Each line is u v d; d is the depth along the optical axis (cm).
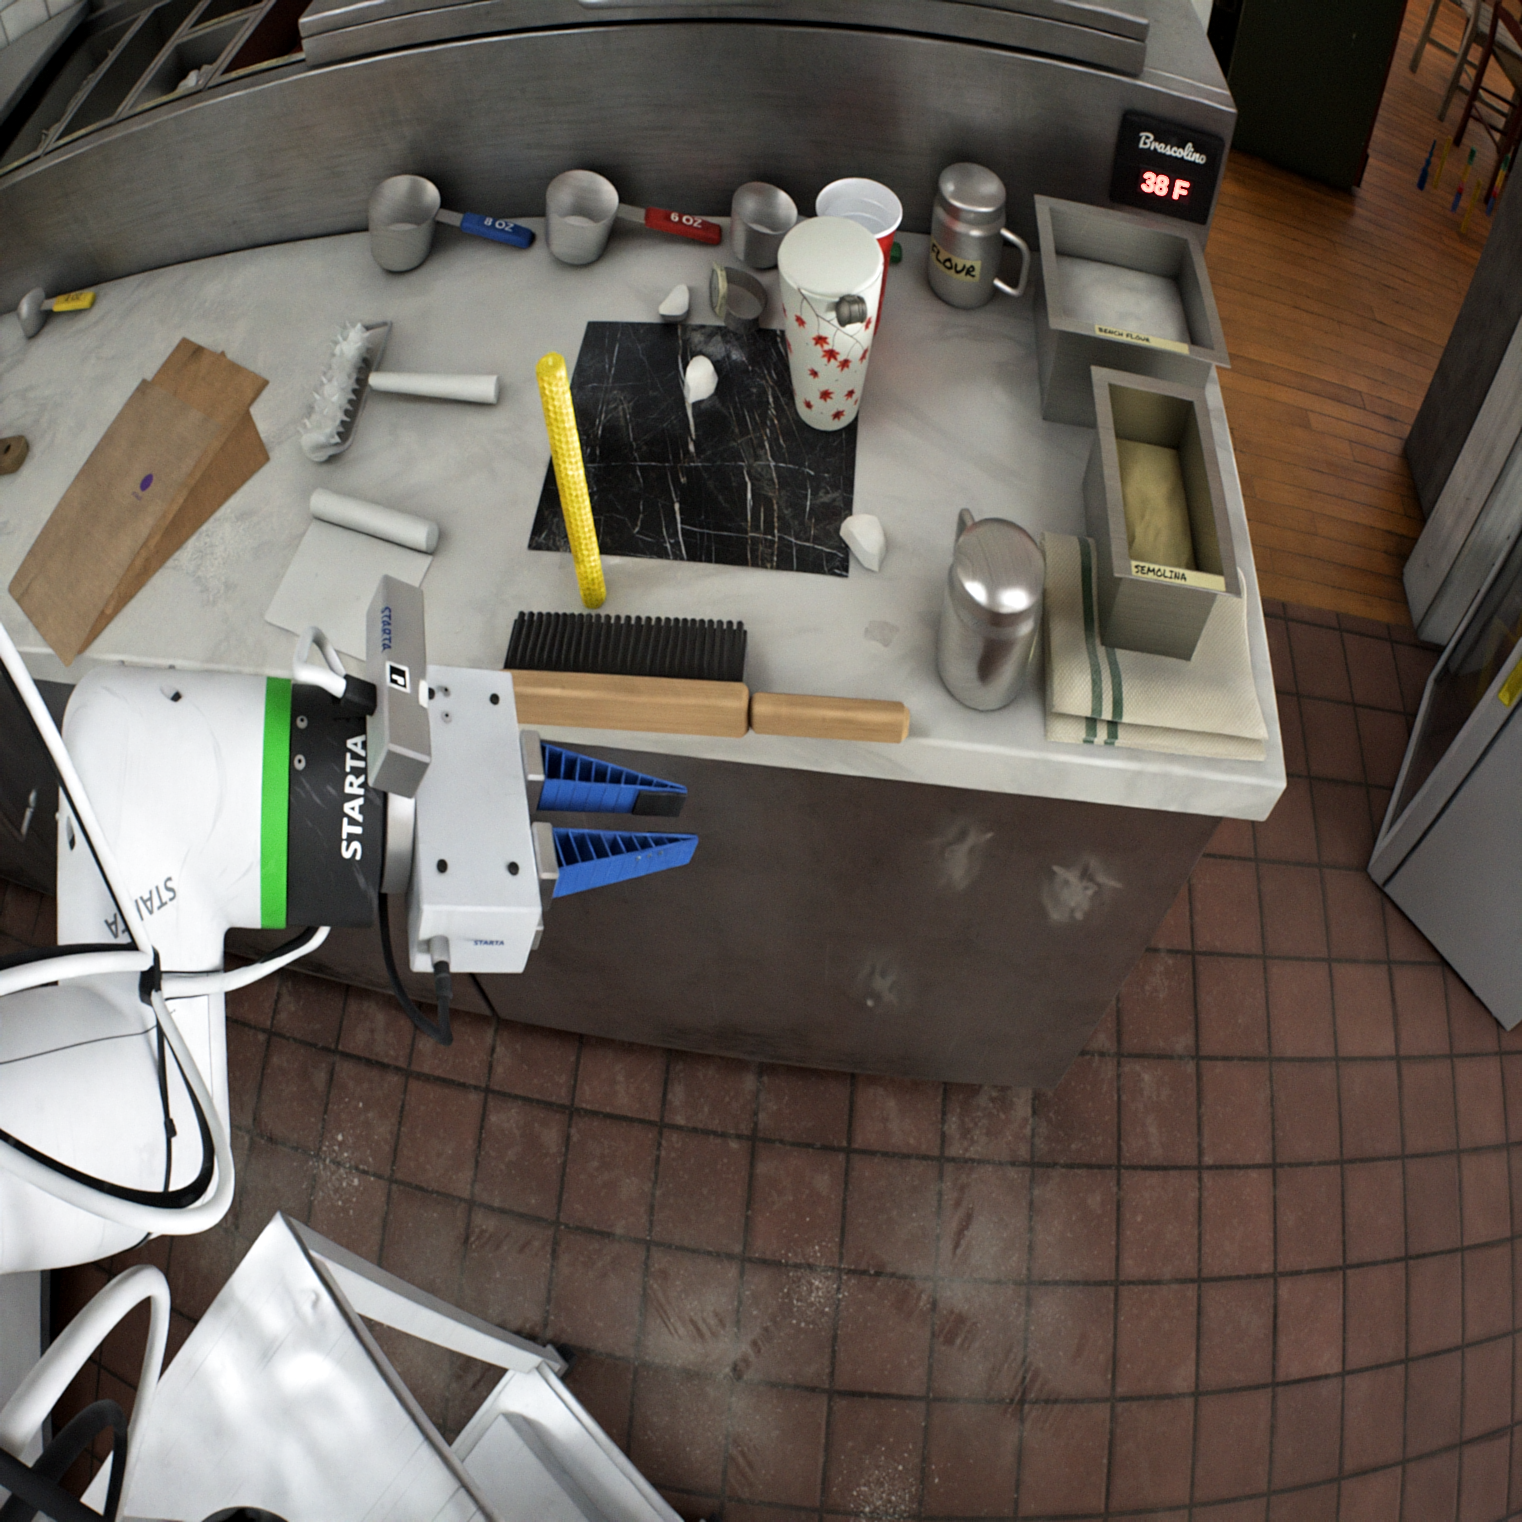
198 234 102.2
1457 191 264.8
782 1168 150.9
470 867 48.9
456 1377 135.9
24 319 99.7
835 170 95.7
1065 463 86.4
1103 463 73.0
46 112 102.4
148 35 107.5
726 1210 148.2
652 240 99.3
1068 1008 115.2
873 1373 137.8
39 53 99.2
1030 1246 145.1
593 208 99.1
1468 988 158.4
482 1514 51.1
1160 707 73.2
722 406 88.7
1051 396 86.3
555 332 93.7
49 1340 119.9
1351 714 183.6
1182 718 73.0
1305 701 184.8
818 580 80.9
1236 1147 149.8
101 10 106.8
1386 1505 120.7
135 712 40.1
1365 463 213.2
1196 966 163.1
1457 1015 156.4
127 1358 130.3
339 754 45.6
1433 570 183.8
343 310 97.1
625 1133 153.0
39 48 100.5
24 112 101.1
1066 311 86.3
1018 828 86.5
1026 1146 151.7
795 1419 135.0
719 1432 134.1
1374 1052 154.8
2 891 166.5
